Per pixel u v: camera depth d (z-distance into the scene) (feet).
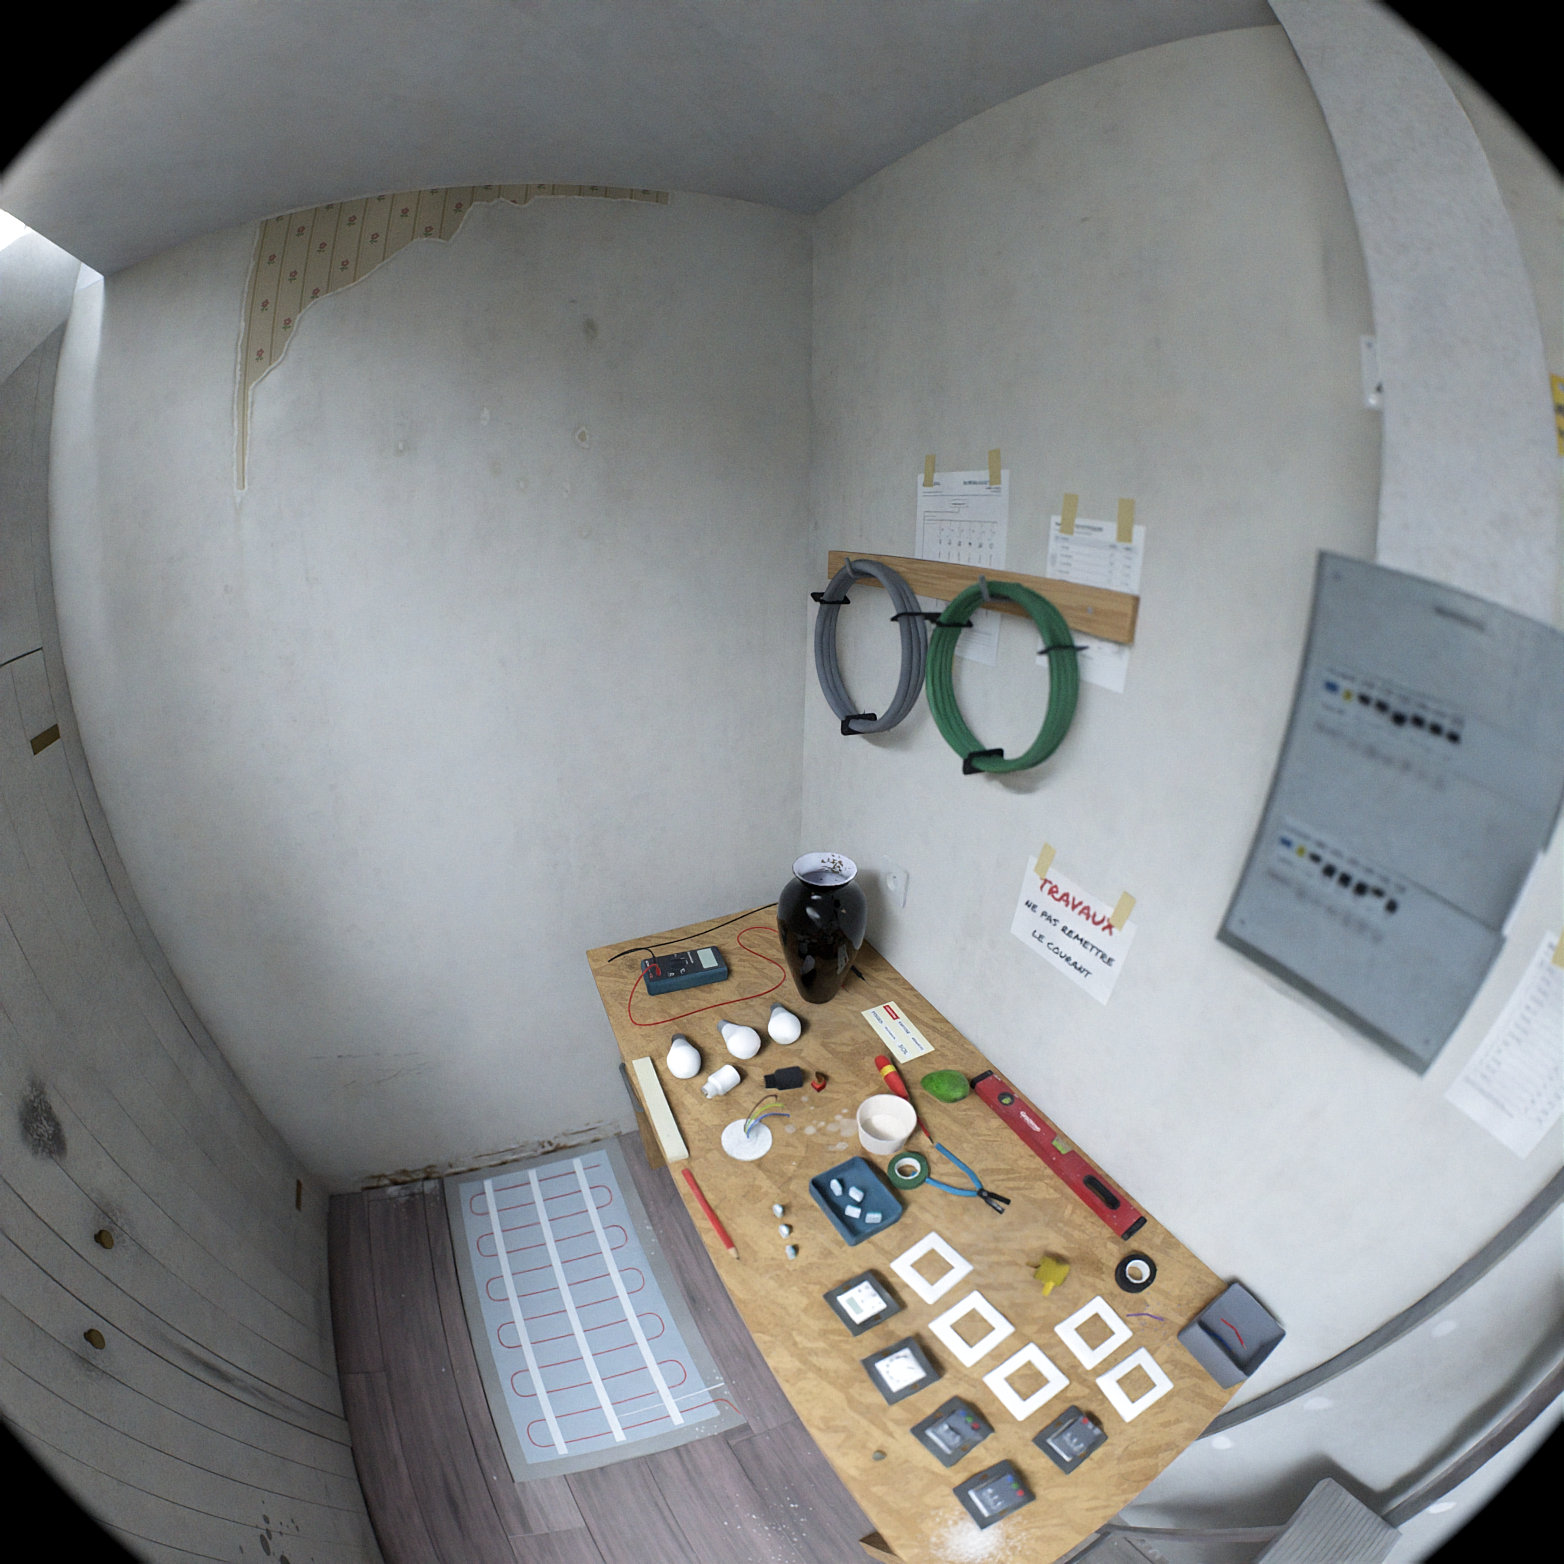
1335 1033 1.469
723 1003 3.825
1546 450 0.420
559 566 3.494
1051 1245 2.194
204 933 3.059
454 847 3.852
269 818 3.119
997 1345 1.767
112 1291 0.939
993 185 1.836
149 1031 2.429
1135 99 0.988
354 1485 1.578
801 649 4.512
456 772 3.678
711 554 3.912
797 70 1.428
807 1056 3.432
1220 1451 1.260
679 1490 2.378
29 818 1.562
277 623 2.755
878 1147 2.744
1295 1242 1.476
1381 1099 1.254
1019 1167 2.639
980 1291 2.029
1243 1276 1.683
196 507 2.192
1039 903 2.852
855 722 3.581
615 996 3.853
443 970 4.133
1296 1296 1.387
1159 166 1.137
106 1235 1.114
